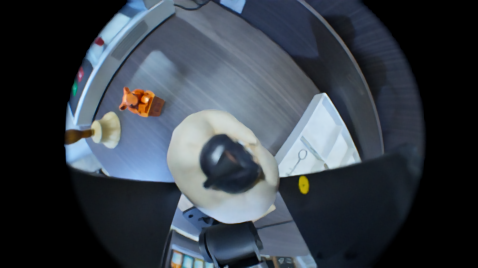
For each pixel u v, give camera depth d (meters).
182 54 0.196
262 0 0.139
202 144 0.070
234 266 0.119
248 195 0.067
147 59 0.175
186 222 0.239
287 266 1.008
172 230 1.092
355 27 0.096
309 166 0.297
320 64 0.214
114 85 0.157
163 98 0.200
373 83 0.161
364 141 0.279
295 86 0.265
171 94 0.204
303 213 0.056
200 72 0.212
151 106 0.157
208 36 0.202
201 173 0.066
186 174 0.064
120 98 0.169
